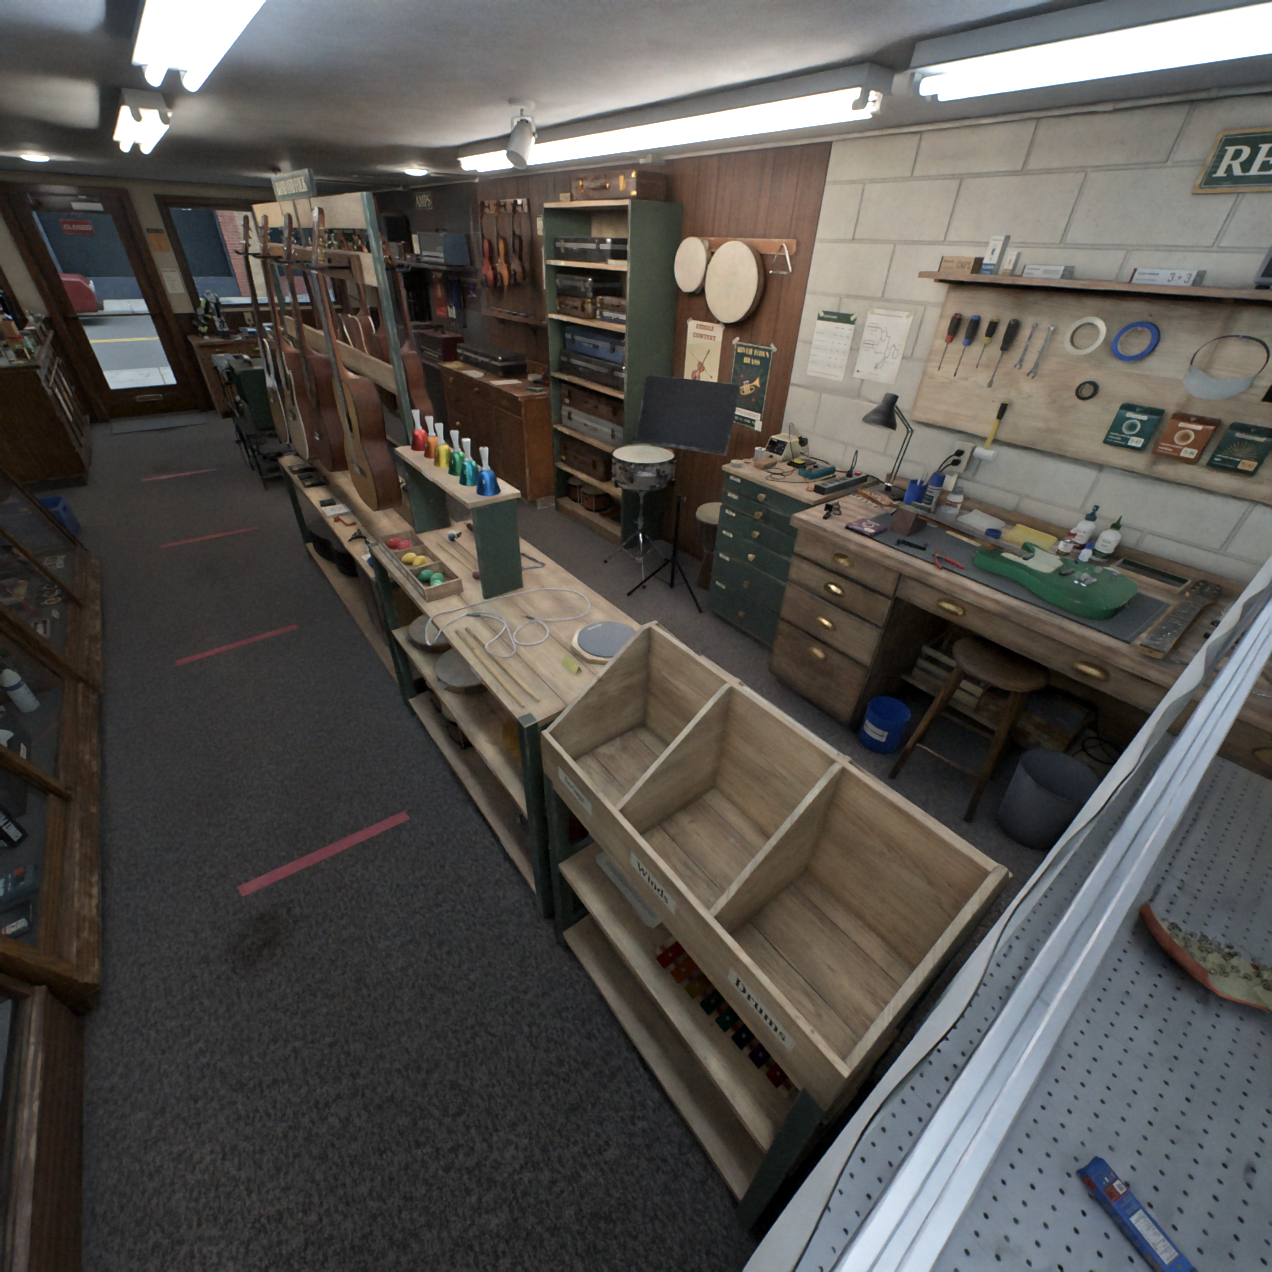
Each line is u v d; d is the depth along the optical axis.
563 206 3.333
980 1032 0.877
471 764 2.223
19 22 1.323
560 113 2.084
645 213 2.982
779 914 1.075
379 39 1.356
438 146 2.951
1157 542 1.977
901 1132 0.773
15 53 1.568
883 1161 0.748
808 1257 0.675
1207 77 1.430
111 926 1.770
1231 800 1.266
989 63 1.203
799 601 2.481
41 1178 1.179
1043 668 1.974
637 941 1.342
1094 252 1.868
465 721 1.892
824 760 1.007
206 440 5.842
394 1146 1.361
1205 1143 0.772
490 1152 1.357
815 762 1.027
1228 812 1.238
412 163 3.690
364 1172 1.322
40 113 2.420
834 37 1.245
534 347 4.727
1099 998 0.920
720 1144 1.304
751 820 1.243
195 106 2.176
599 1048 1.538
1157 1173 0.746
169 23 1.028
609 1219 1.270
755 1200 1.156
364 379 2.074
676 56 1.406
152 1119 1.390
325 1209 1.270
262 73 1.685
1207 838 1.181
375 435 2.124
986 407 2.229
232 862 1.960
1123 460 1.954
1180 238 1.710
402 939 1.762
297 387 2.666
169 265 6.036
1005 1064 0.236
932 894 0.912
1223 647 1.295
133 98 1.939
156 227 5.853
